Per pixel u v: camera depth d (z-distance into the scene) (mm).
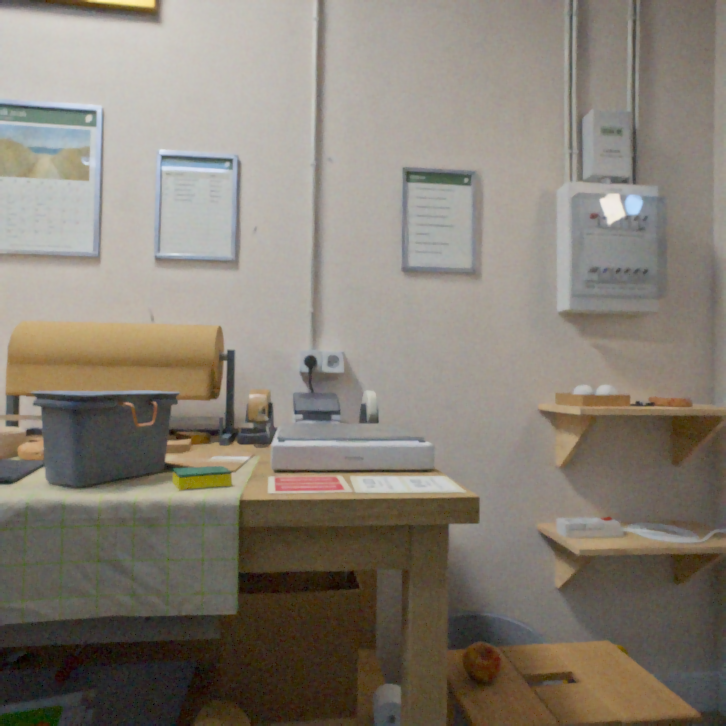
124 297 1468
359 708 1124
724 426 1600
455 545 1544
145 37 1493
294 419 1282
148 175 1483
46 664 1281
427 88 1573
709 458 1633
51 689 1181
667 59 1655
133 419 801
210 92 1507
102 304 1461
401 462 913
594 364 1603
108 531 674
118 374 1250
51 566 666
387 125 1558
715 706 1595
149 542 678
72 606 667
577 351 1599
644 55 1648
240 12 1523
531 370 1582
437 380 1552
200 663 1292
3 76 1451
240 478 833
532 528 1569
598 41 1633
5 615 656
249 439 1257
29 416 1197
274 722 1072
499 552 1557
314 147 1515
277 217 1517
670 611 1606
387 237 1548
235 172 1498
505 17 1605
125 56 1486
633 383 1615
